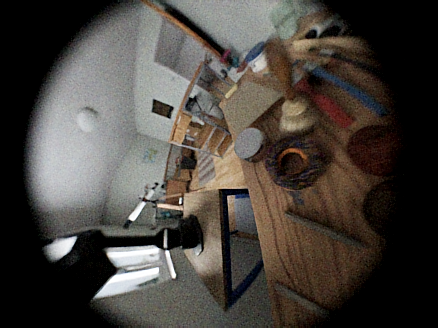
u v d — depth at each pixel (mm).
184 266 410
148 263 491
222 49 876
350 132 57
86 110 487
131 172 1961
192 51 2645
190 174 2948
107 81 614
